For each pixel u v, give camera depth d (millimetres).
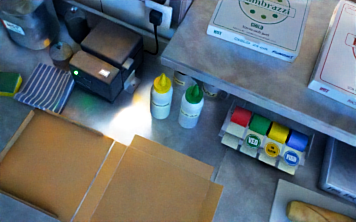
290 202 861
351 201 917
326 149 977
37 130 943
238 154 962
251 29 910
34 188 868
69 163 907
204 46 925
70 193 870
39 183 875
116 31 965
